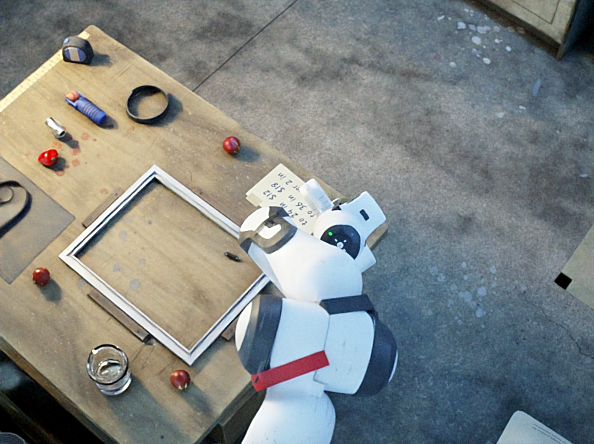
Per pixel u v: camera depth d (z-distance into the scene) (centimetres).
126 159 212.6
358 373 124.3
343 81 333.2
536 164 318.0
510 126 325.5
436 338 286.1
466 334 286.9
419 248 301.2
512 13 337.4
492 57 340.8
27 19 346.4
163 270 199.1
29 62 335.8
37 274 193.8
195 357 188.6
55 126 211.9
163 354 189.9
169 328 192.7
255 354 123.3
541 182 314.5
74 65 225.8
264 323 123.0
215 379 187.6
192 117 218.5
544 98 332.2
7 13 348.0
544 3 322.1
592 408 275.4
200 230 204.0
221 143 215.1
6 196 207.2
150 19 346.3
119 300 194.3
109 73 224.7
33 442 262.9
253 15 347.9
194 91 329.8
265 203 207.5
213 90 330.2
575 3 312.3
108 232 203.3
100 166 211.5
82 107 216.0
